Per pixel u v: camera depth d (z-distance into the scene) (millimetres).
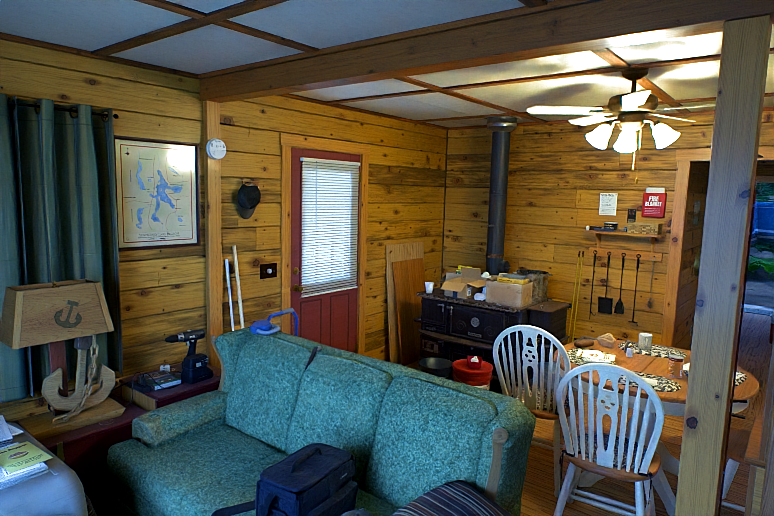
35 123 2724
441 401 2184
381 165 5010
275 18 2272
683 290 5020
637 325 4778
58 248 2787
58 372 2630
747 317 7922
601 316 4971
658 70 3005
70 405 2685
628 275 4792
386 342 5341
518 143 5344
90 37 2647
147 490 2317
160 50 2861
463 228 5820
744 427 4050
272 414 2671
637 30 1826
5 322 2499
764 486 1700
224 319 3800
